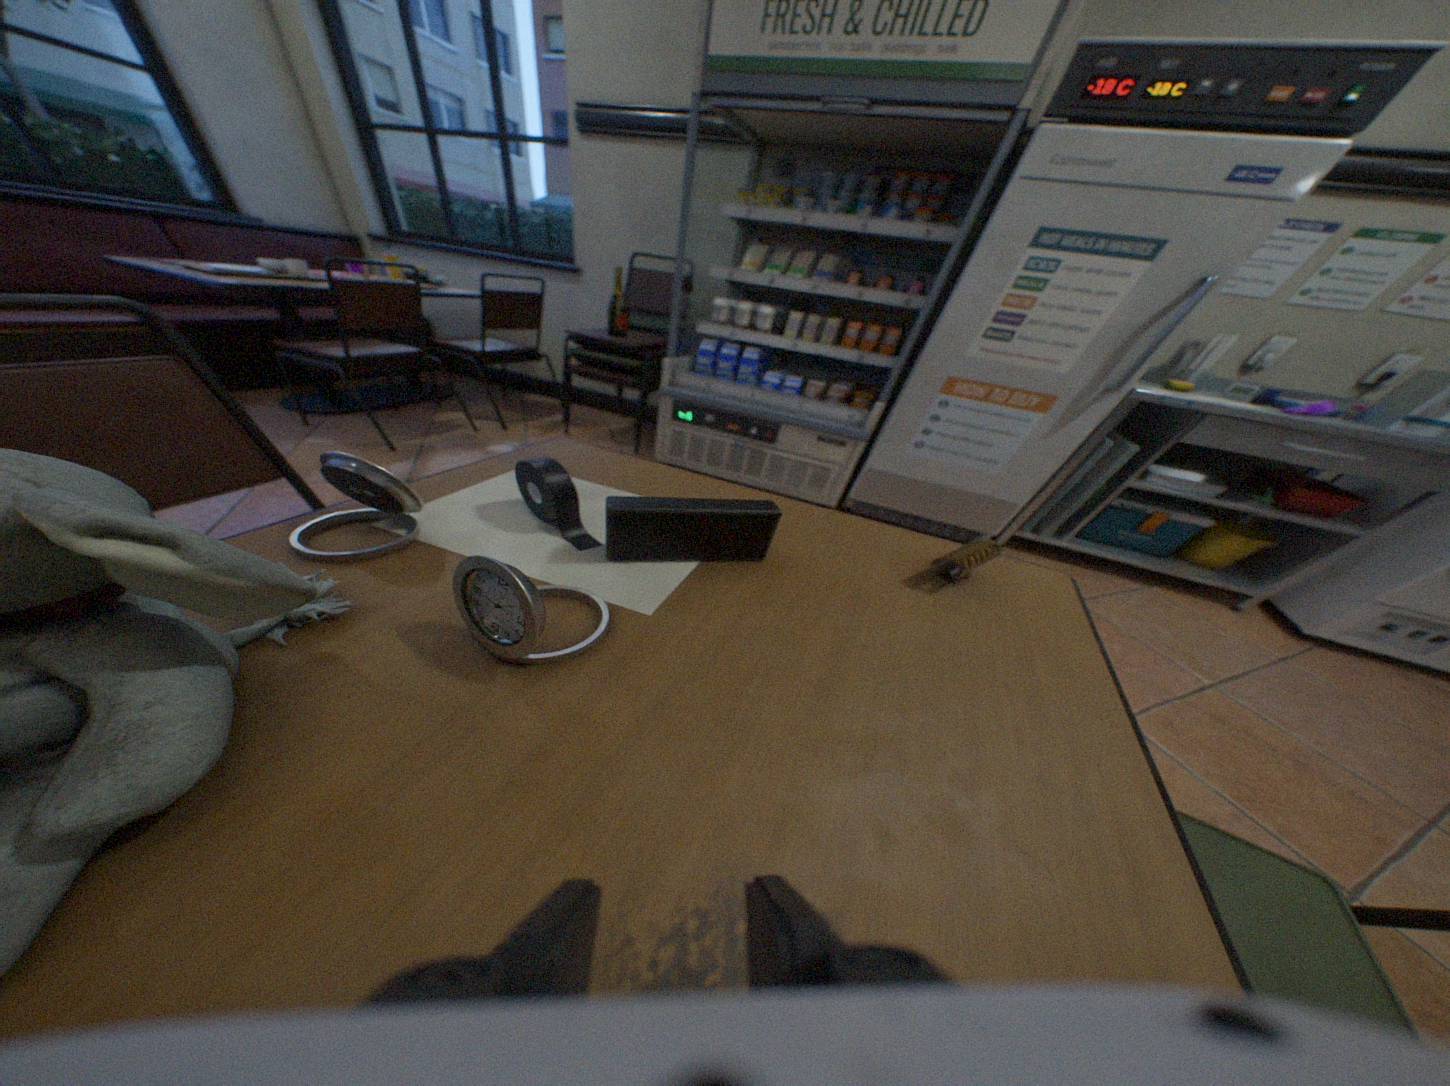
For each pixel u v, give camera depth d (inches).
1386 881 34.27
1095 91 38.88
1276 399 58.85
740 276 66.26
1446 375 46.93
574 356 84.72
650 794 9.35
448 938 7.02
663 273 82.79
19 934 5.99
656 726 10.76
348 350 67.43
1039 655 15.02
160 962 6.40
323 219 102.97
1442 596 52.65
